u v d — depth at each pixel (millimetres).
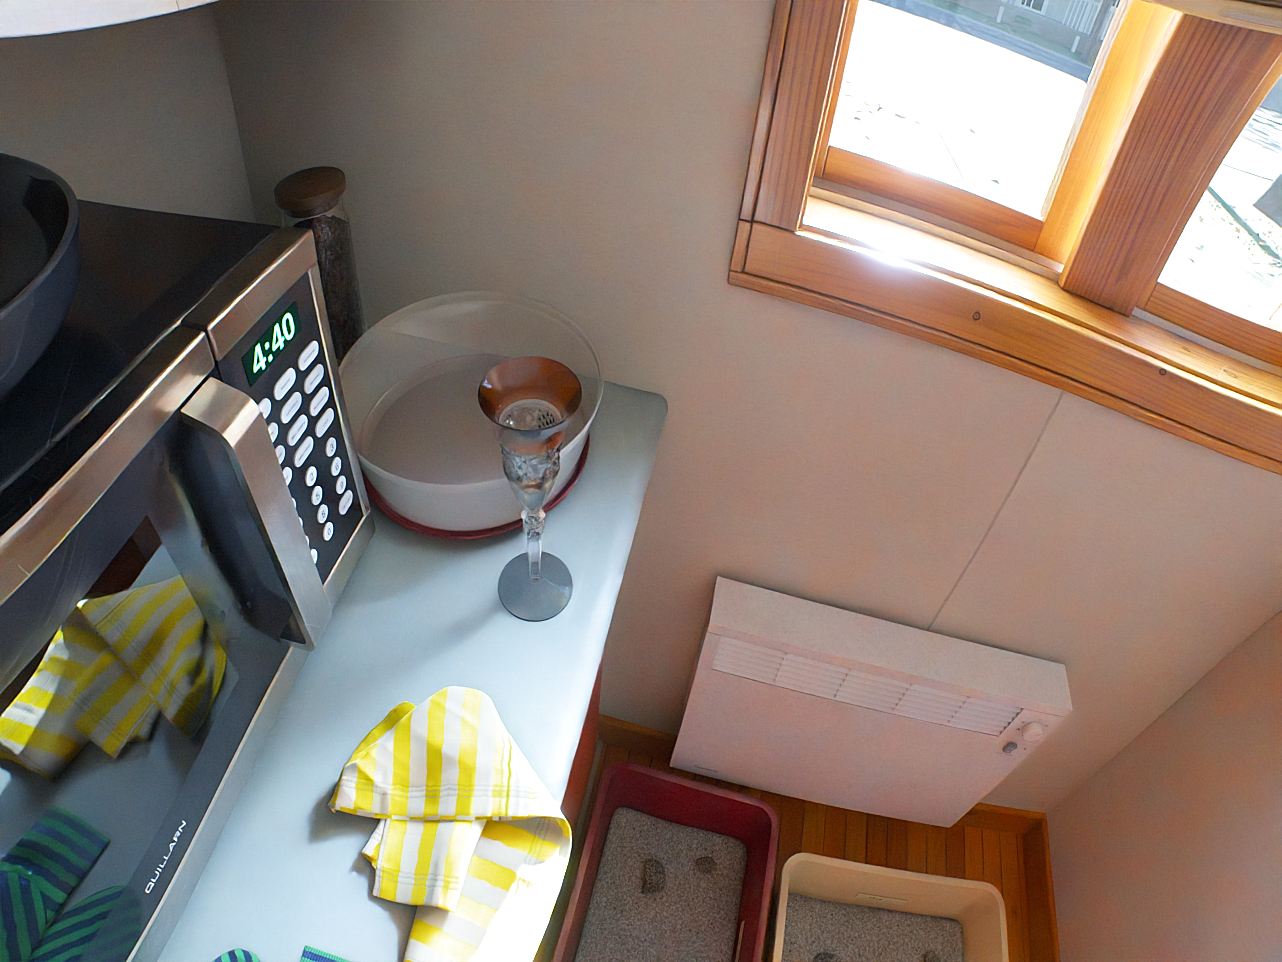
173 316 325
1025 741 942
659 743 1328
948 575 875
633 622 1099
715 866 1176
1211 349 638
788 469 823
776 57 511
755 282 654
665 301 714
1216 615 798
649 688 1222
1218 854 775
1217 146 501
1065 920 1076
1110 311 636
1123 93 537
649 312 727
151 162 553
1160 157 523
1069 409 670
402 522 605
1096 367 612
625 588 1046
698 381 771
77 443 255
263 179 705
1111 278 615
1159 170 530
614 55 556
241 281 353
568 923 976
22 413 262
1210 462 652
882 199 686
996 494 770
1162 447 661
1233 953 722
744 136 581
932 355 677
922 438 747
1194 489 682
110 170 509
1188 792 858
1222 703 831
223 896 382
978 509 791
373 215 714
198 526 346
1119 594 821
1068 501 747
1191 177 524
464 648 547
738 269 650
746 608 929
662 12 523
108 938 300
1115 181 552
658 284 702
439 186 677
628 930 1093
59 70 446
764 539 910
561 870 430
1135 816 967
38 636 240
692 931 1102
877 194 687
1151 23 494
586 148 621
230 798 406
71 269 257
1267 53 451
